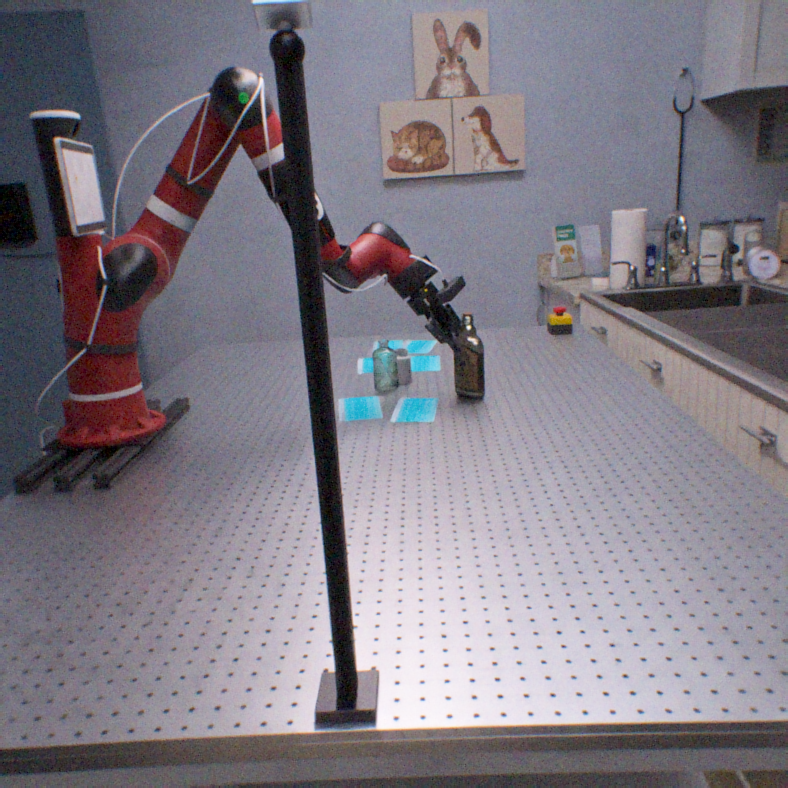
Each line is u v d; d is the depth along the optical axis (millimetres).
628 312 2202
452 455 1356
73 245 1385
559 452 1338
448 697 731
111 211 3011
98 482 1302
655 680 736
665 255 2586
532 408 1599
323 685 739
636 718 688
